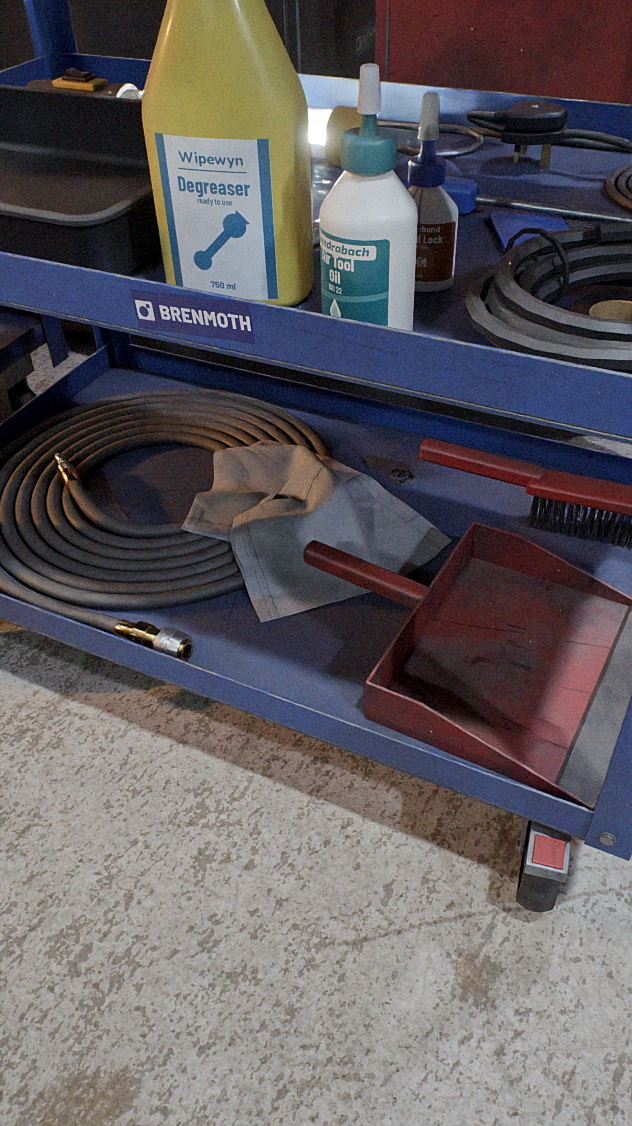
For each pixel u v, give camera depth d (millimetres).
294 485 978
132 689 991
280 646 849
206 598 892
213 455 1021
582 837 690
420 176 549
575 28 1145
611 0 1109
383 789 884
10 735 948
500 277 511
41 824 866
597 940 765
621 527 936
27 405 1125
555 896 732
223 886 813
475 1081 686
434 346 480
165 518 1000
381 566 925
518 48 1188
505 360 466
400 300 518
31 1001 741
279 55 500
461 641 842
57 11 975
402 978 746
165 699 979
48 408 1162
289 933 778
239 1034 717
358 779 894
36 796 890
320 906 795
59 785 899
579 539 952
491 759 728
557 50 1169
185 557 925
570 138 808
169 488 1042
